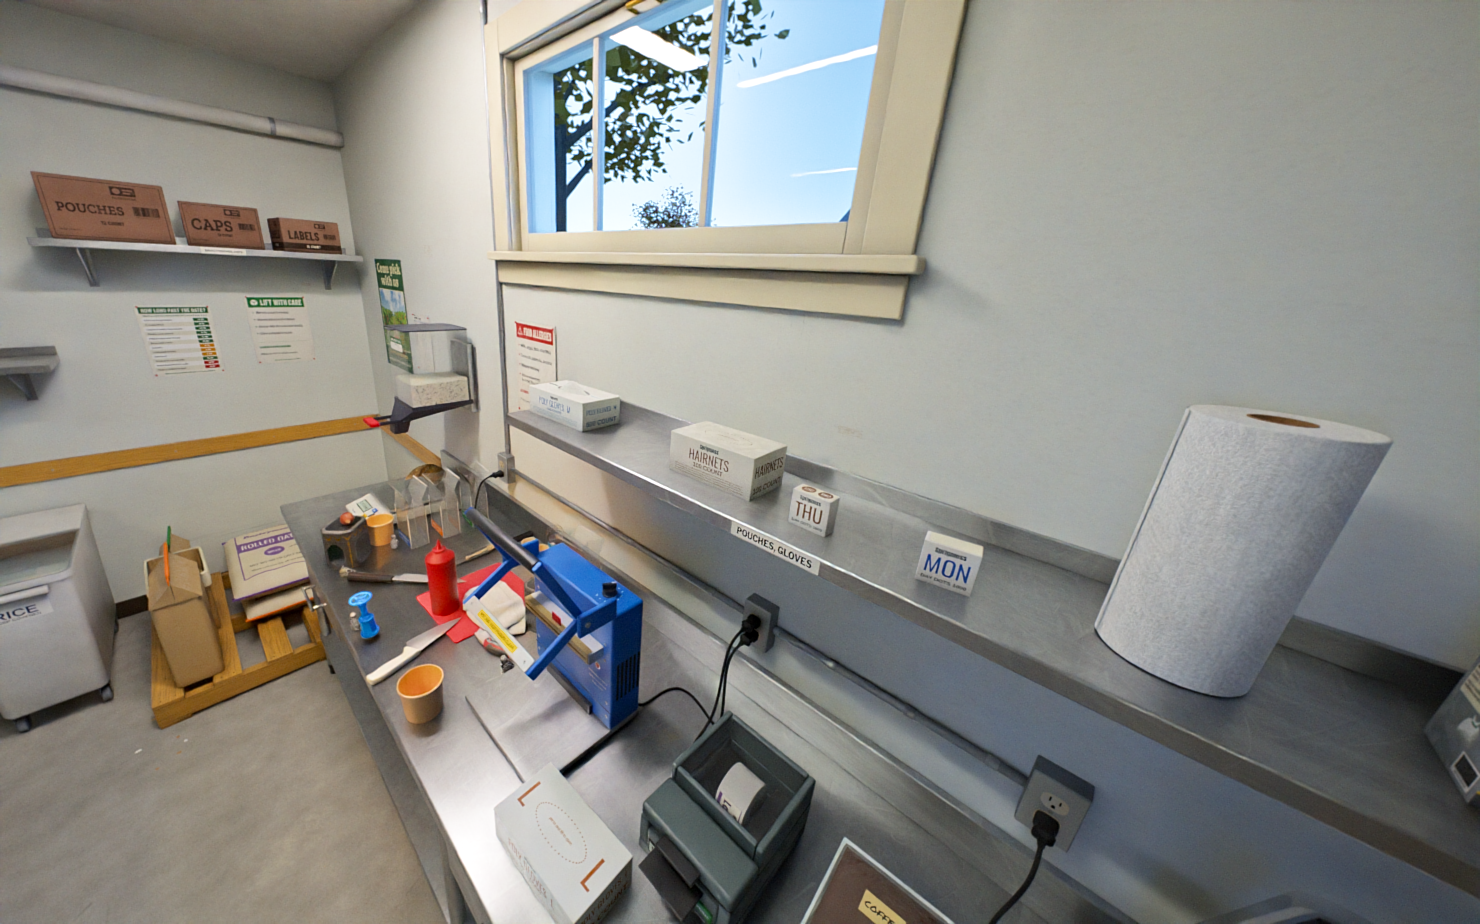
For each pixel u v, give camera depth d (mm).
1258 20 506
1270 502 435
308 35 2064
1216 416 464
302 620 2650
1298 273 519
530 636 1380
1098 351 644
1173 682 505
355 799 1786
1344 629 544
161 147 2256
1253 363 553
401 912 1483
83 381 2280
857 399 889
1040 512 725
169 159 2283
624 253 1189
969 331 744
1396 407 493
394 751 1730
